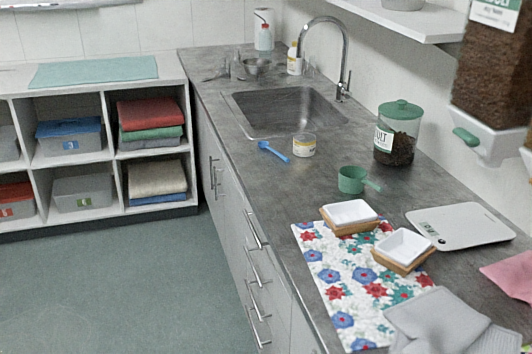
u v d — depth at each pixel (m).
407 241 1.141
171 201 2.786
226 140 1.700
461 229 1.206
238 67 2.447
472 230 1.203
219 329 2.112
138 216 2.780
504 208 1.287
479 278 1.076
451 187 1.418
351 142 1.683
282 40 2.888
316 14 2.332
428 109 1.555
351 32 2.002
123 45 2.698
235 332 2.097
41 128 2.511
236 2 2.739
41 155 2.529
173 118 2.536
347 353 0.898
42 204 2.571
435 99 1.512
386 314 0.962
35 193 2.502
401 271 1.055
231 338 2.068
